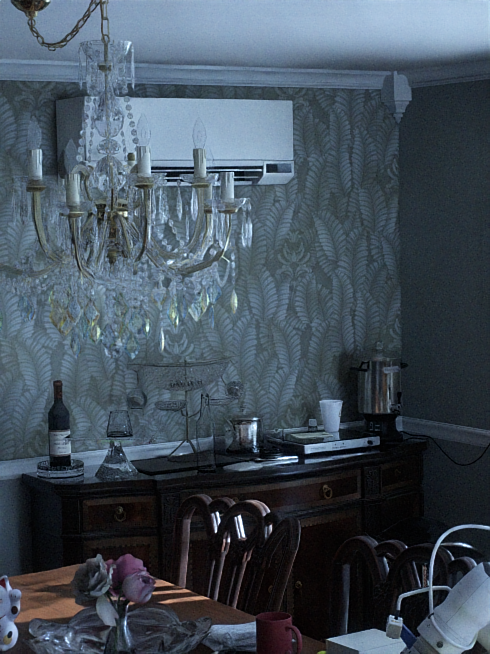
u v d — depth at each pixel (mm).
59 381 5432
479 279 5961
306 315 6136
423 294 6253
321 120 6124
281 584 3978
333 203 6175
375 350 6075
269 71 5914
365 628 5843
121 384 5722
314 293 6150
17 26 4386
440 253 6148
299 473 5549
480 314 5968
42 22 4304
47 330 5555
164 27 4490
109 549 5341
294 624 5611
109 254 3246
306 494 5612
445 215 6109
